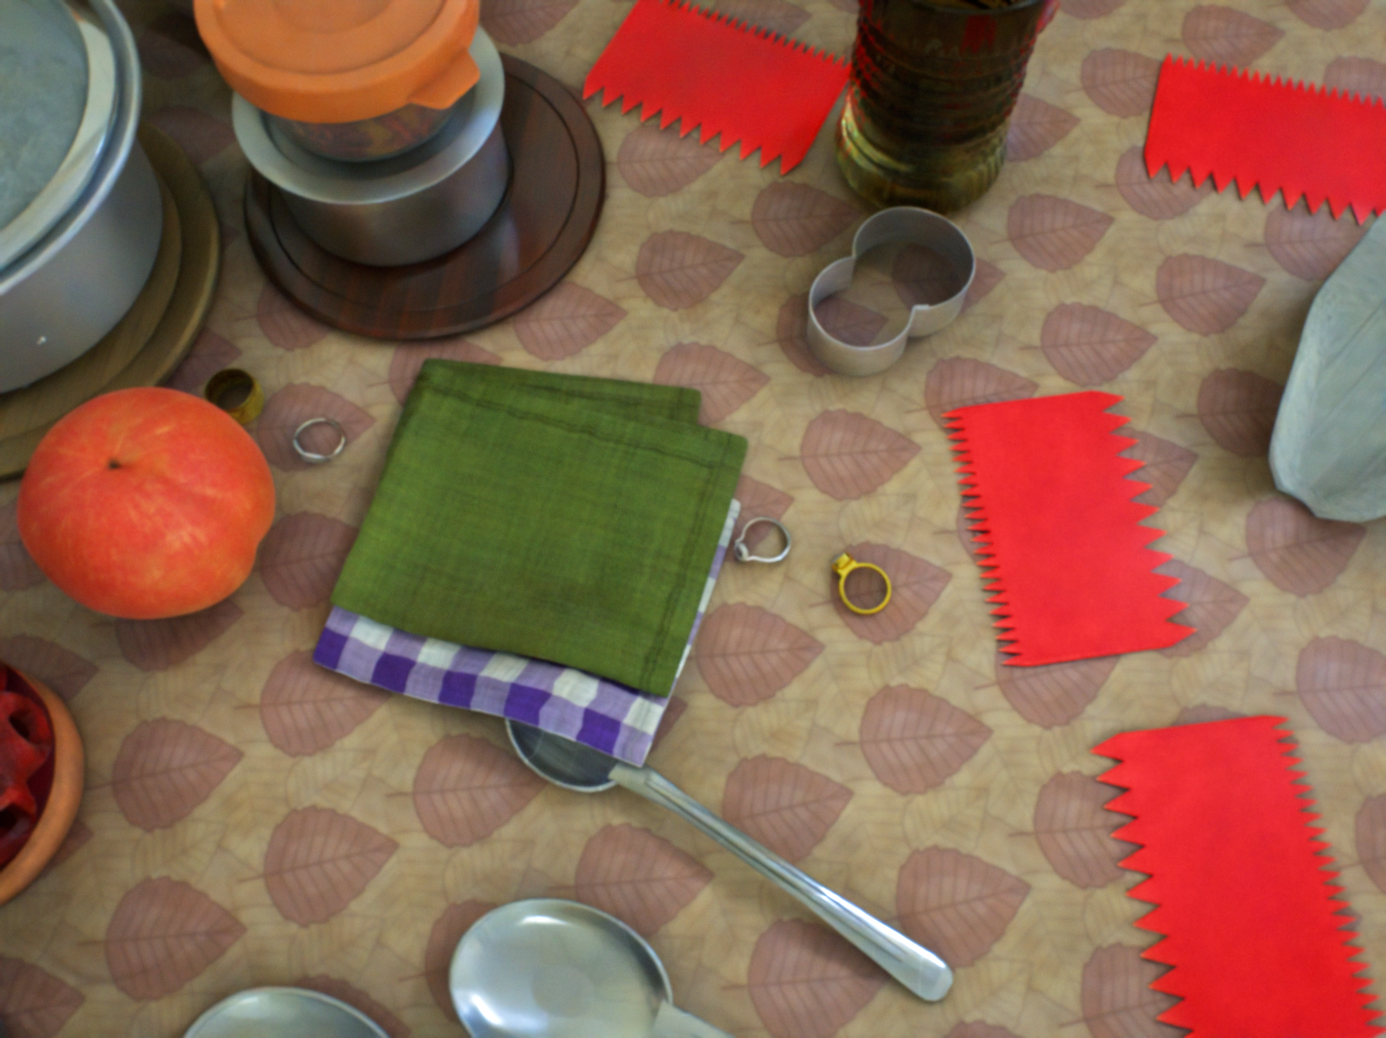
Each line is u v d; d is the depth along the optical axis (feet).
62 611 1.520
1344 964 1.331
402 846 1.401
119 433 1.344
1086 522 1.540
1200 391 1.618
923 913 1.364
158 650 1.497
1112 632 1.483
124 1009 1.338
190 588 1.366
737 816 1.409
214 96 1.842
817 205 1.745
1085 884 1.373
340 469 1.592
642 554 1.507
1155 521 1.545
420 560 1.506
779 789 1.421
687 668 1.480
